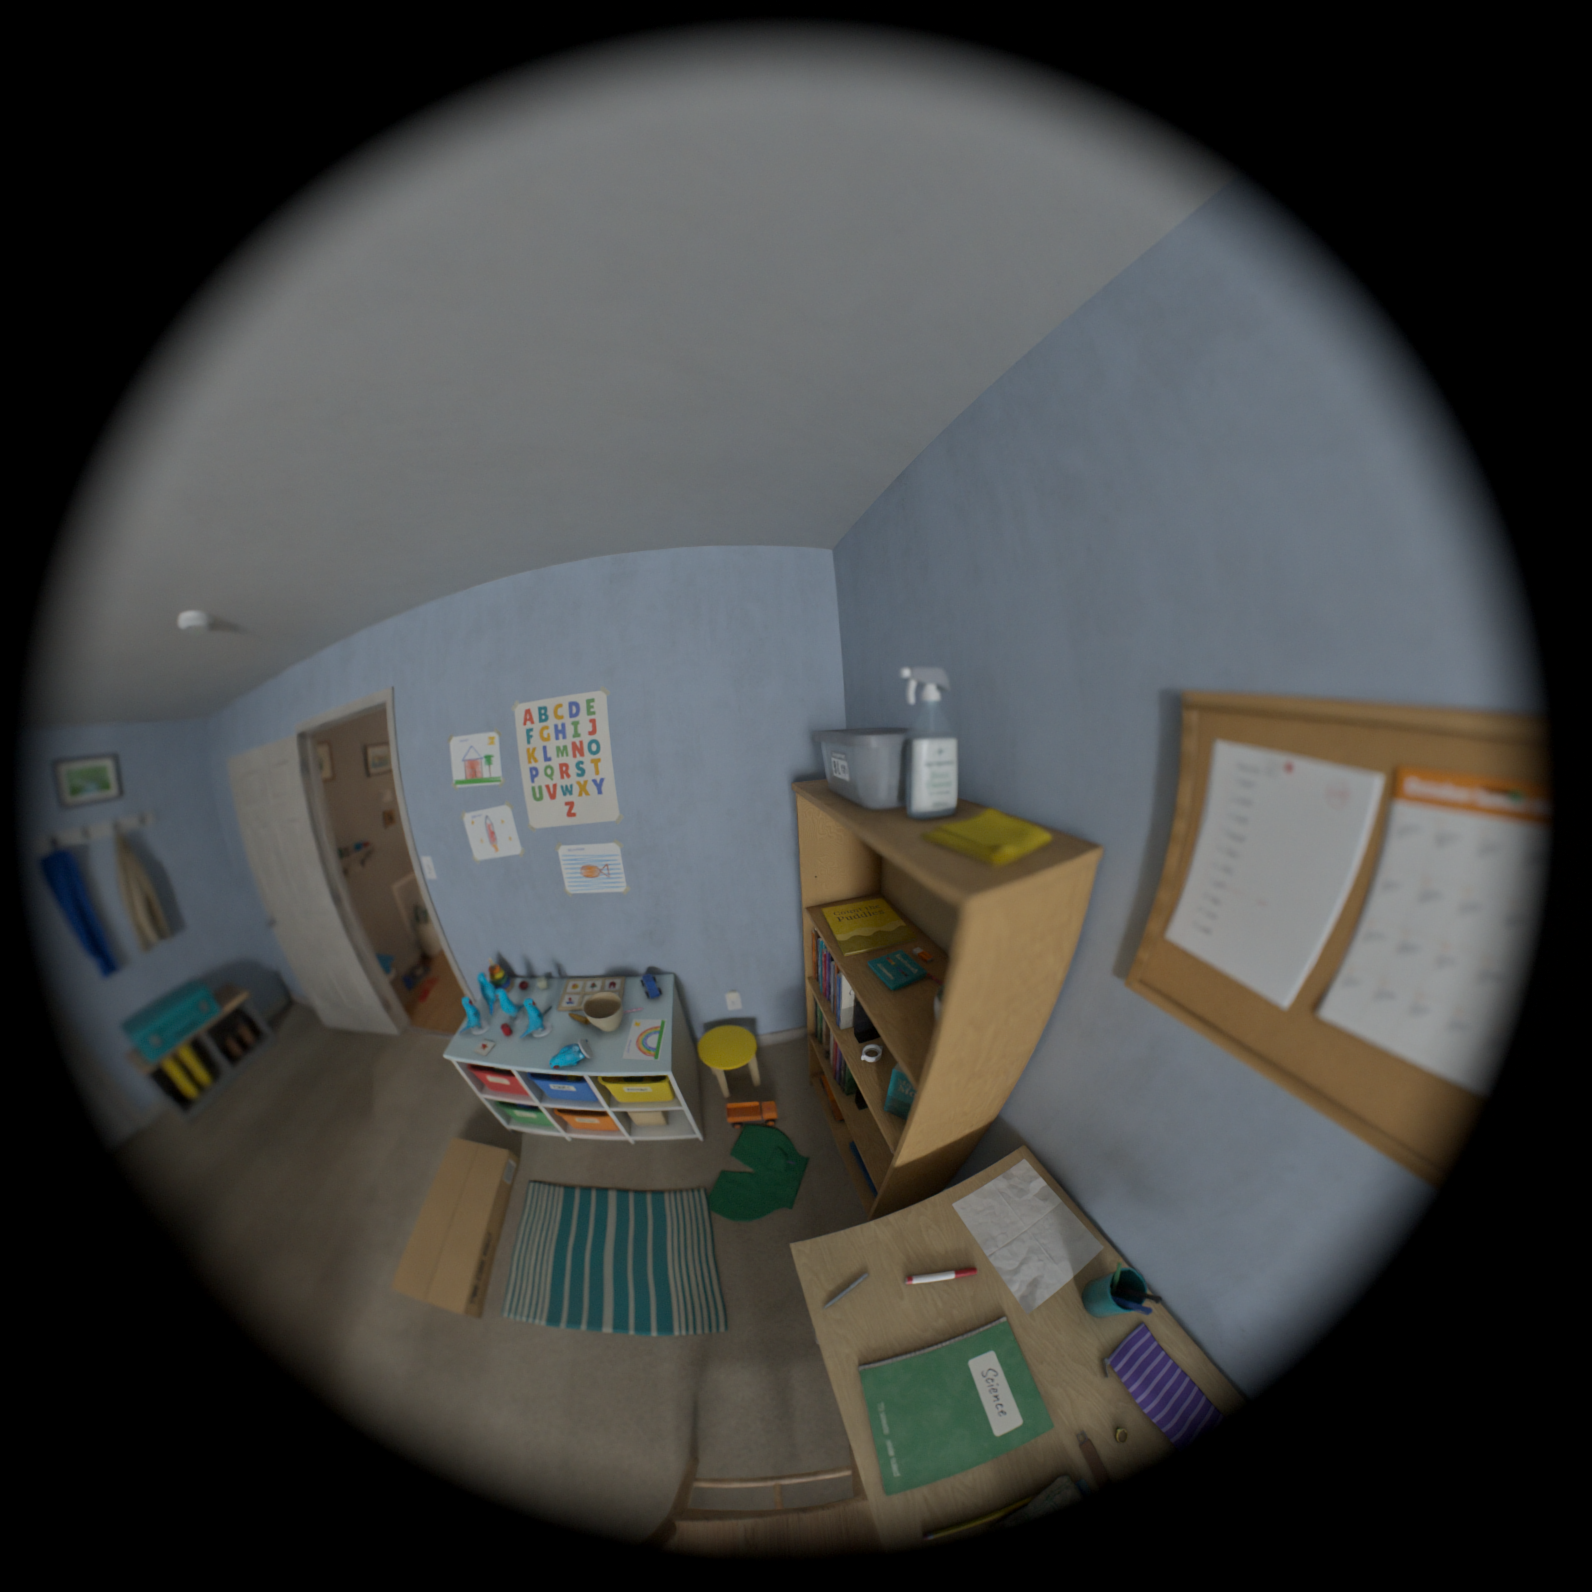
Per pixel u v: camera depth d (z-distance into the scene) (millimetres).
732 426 571
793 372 404
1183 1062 212
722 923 1531
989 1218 310
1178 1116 179
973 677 722
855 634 1284
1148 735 341
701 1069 1522
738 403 492
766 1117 1182
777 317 263
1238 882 197
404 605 886
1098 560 348
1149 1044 282
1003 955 408
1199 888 254
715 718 1378
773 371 400
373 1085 727
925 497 707
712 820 1444
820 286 196
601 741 1293
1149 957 319
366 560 503
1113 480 259
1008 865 424
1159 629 287
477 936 1274
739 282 186
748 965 1598
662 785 1377
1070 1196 286
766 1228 673
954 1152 582
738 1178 899
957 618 732
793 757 1472
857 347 329
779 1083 1434
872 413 524
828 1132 1125
